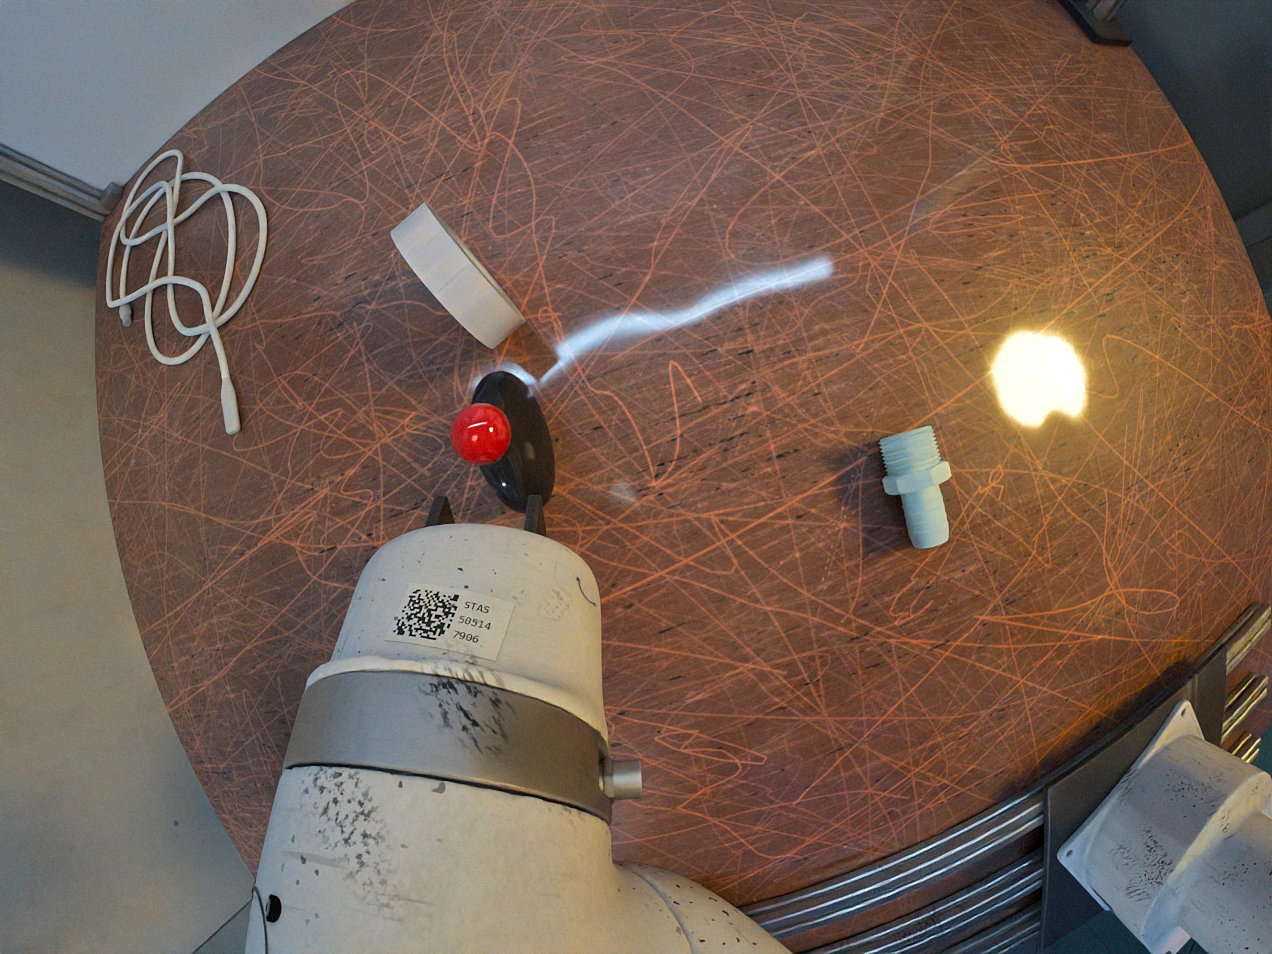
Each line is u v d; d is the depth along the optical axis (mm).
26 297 291
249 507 261
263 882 58
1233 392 204
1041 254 221
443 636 108
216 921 303
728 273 237
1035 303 222
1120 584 216
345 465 254
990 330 225
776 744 234
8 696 202
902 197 229
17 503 270
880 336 231
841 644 232
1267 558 198
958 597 227
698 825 237
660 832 239
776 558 235
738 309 237
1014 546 224
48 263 321
